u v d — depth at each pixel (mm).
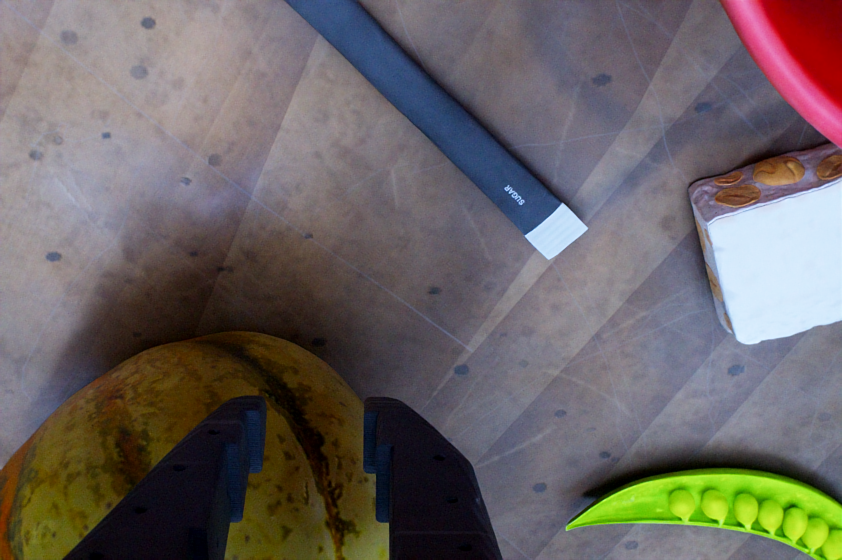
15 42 235
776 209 235
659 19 236
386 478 160
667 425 285
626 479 293
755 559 307
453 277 264
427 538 138
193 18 233
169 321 267
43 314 265
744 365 277
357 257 260
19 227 255
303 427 218
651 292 267
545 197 249
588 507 289
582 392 280
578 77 241
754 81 243
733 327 249
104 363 272
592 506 288
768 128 248
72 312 265
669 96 244
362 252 260
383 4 233
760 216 236
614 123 246
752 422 285
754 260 241
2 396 276
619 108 245
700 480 291
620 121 246
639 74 241
